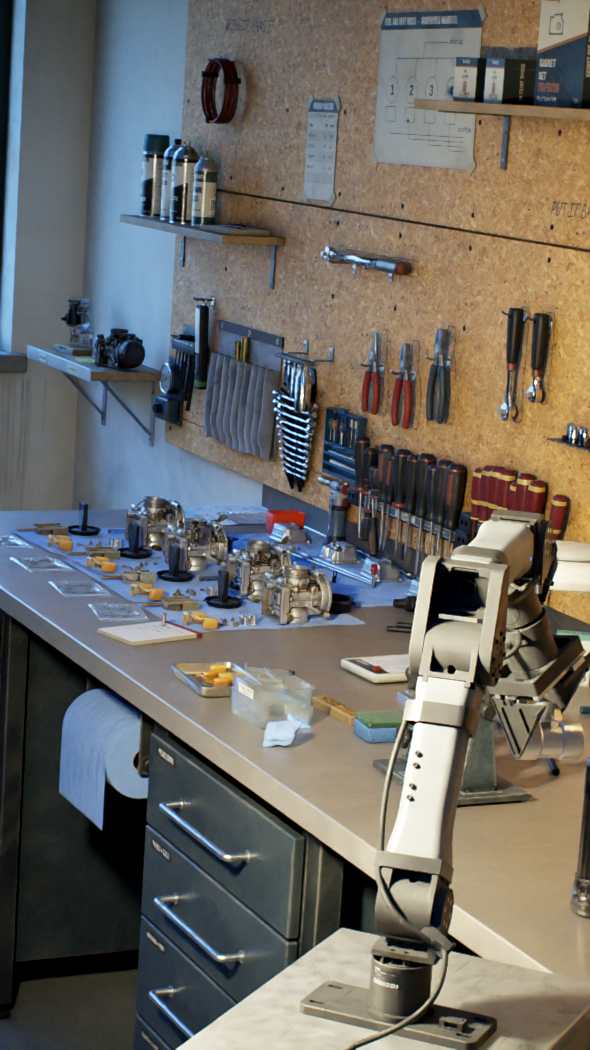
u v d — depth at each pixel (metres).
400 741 2.379
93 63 6.428
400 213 4.726
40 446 6.572
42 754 4.643
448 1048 2.289
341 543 4.841
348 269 4.944
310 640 4.117
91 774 4.068
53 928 4.724
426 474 4.575
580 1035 2.412
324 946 2.542
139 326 6.147
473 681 2.373
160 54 5.983
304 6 5.119
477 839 3.060
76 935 4.748
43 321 6.507
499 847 3.033
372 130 4.833
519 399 4.312
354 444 4.909
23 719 4.569
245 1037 2.284
